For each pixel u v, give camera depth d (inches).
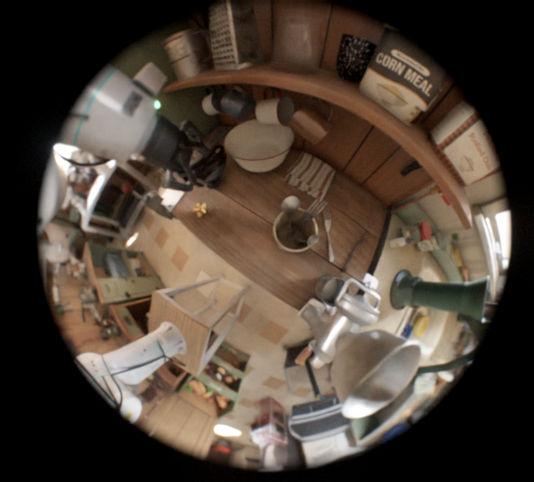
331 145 15.22
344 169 17.56
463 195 2.92
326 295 14.24
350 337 5.07
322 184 17.10
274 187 17.55
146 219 54.17
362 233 15.98
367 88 3.85
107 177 24.86
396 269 13.86
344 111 9.64
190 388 15.94
